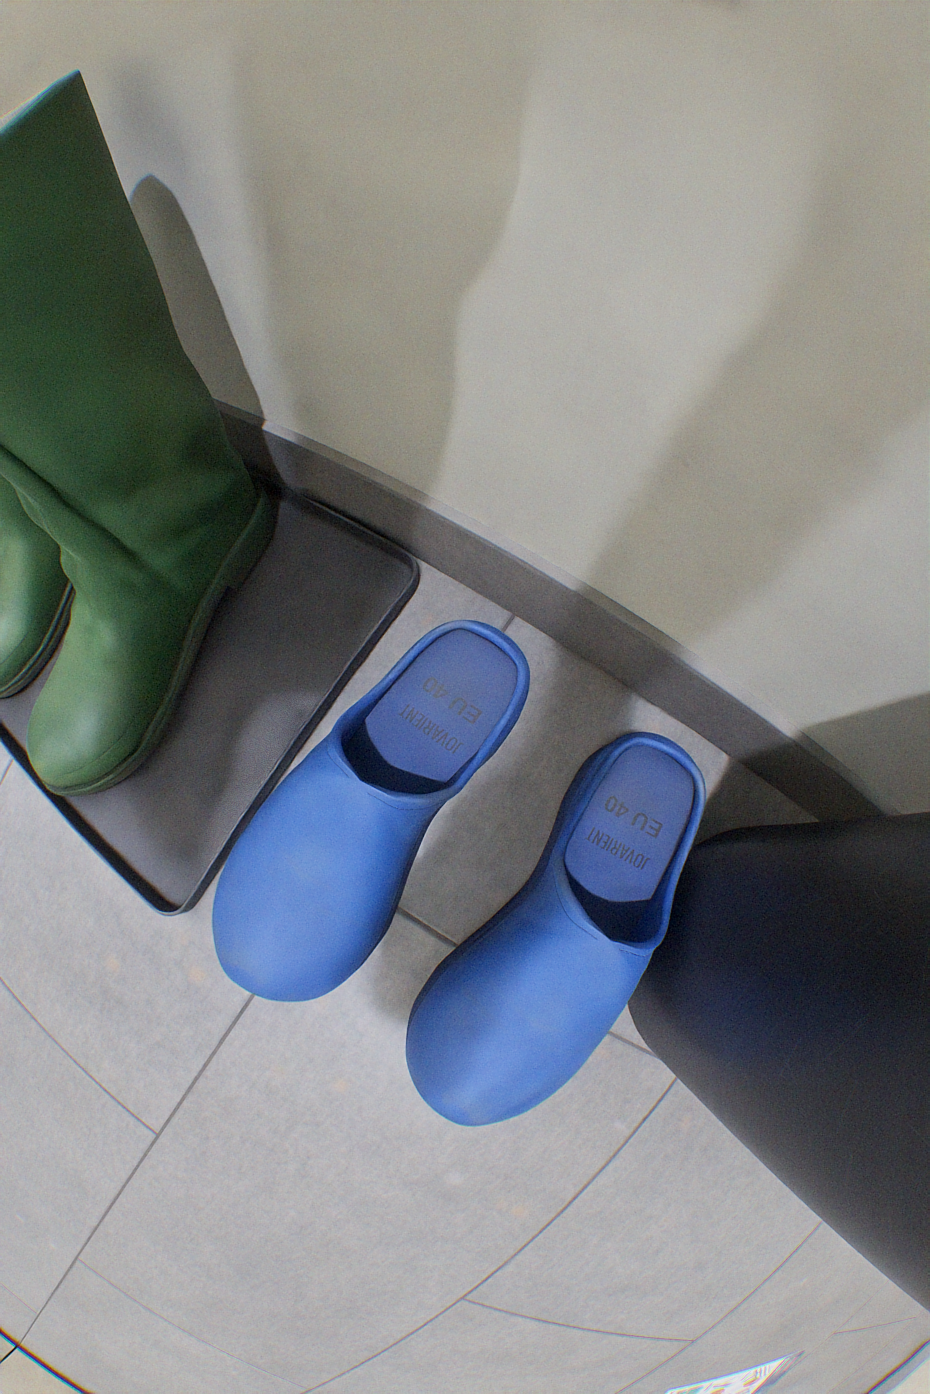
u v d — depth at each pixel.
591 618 0.320
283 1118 0.305
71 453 0.189
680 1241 0.271
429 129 0.093
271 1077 0.313
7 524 0.296
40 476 0.191
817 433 0.129
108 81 0.067
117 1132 0.292
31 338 0.128
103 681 0.310
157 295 0.175
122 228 0.127
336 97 0.085
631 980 0.241
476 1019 0.256
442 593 0.392
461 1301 0.259
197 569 0.333
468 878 0.348
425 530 0.346
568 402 0.188
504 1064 0.249
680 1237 0.272
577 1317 0.249
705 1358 0.211
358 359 0.228
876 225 0.058
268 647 0.380
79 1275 0.232
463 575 0.375
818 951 0.152
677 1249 0.268
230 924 0.269
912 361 0.084
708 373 0.137
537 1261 0.272
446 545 0.348
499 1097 0.246
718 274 0.102
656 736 0.322
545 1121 0.307
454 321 0.177
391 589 0.390
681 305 0.120
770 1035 0.153
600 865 0.314
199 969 0.330
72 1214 0.259
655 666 0.322
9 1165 0.266
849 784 0.281
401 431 0.271
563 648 0.383
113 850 0.344
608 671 0.372
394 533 0.378
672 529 0.219
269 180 0.131
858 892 0.153
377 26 0.053
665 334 0.133
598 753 0.342
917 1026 0.089
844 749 0.269
